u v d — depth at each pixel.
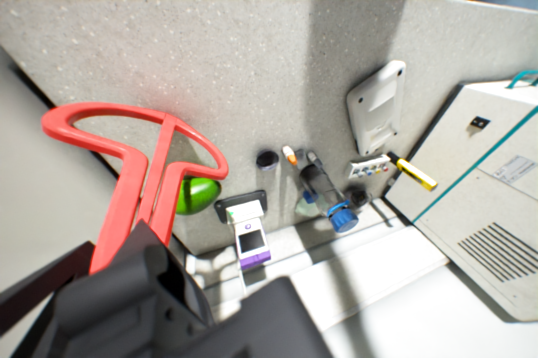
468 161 0.417
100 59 0.180
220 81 0.232
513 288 0.394
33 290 0.067
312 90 0.289
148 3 0.166
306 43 0.238
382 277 0.470
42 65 0.169
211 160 0.310
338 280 0.460
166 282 0.080
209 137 0.280
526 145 0.330
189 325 0.055
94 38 0.169
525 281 0.373
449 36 0.313
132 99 0.211
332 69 0.276
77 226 0.205
